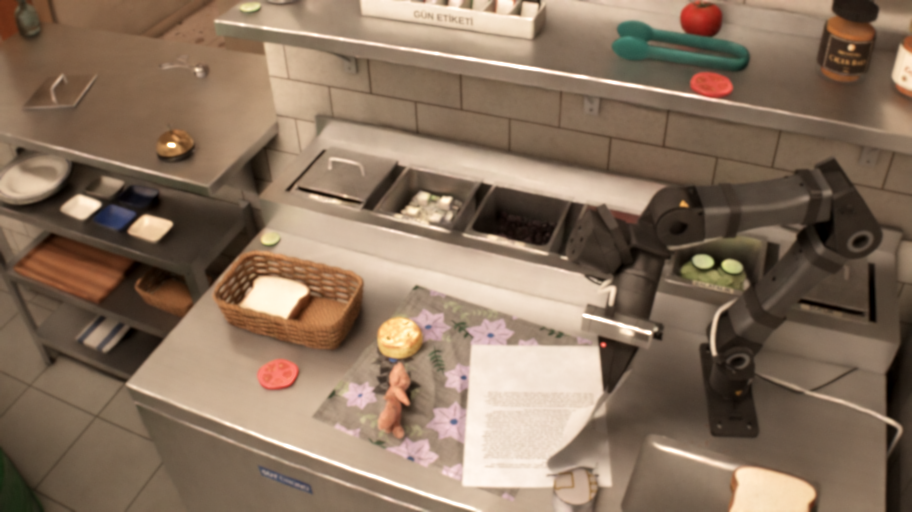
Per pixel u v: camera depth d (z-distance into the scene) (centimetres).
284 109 176.4
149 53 210.1
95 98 190.7
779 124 107.1
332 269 141.0
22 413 228.5
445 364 131.6
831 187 101.9
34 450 217.5
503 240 145.3
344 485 118.6
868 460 113.2
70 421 227.0
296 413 123.4
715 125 141.1
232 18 133.1
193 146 169.6
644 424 120.9
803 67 116.2
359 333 137.6
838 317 127.6
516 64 117.3
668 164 149.2
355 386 127.9
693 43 119.9
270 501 132.4
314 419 122.5
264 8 136.0
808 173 102.3
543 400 125.1
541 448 117.7
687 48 121.2
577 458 115.9
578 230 107.1
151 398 126.6
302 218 155.9
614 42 117.1
